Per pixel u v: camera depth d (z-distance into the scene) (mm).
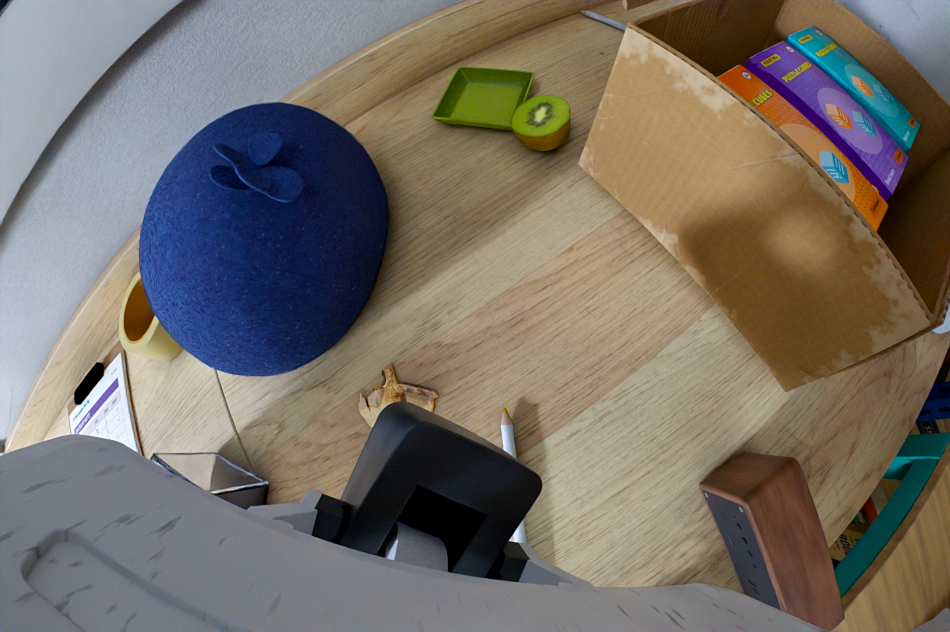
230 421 283
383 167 339
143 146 236
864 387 217
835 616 115
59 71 115
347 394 277
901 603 117
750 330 209
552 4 358
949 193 124
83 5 95
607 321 268
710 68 262
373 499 102
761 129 139
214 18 195
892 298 112
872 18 286
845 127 169
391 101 368
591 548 222
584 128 323
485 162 324
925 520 137
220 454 275
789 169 137
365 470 115
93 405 311
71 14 92
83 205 221
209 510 56
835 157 163
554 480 240
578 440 247
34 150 135
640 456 237
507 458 111
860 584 145
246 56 245
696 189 195
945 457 153
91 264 269
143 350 269
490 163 323
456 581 70
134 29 143
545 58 361
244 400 287
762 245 174
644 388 251
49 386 285
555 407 255
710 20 196
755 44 270
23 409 259
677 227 224
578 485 237
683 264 236
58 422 321
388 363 280
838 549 634
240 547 51
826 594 123
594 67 349
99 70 143
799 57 193
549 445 248
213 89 248
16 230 164
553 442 248
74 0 86
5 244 159
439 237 306
